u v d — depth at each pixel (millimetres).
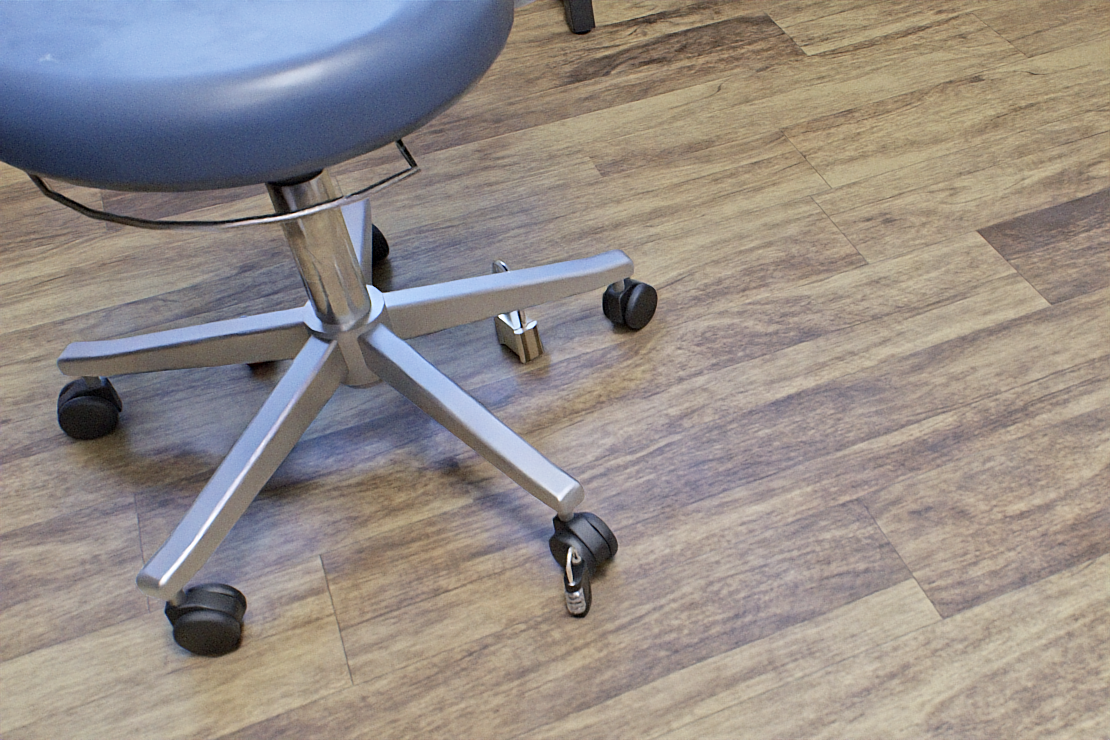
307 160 815
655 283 1385
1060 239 1413
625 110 1654
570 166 1562
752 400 1242
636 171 1548
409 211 1503
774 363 1281
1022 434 1193
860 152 1559
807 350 1294
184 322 1365
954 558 1088
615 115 1646
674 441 1205
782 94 1668
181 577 999
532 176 1549
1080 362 1264
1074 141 1556
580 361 1295
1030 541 1098
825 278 1379
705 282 1383
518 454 1056
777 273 1389
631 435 1213
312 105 795
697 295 1367
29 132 788
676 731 975
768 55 1745
